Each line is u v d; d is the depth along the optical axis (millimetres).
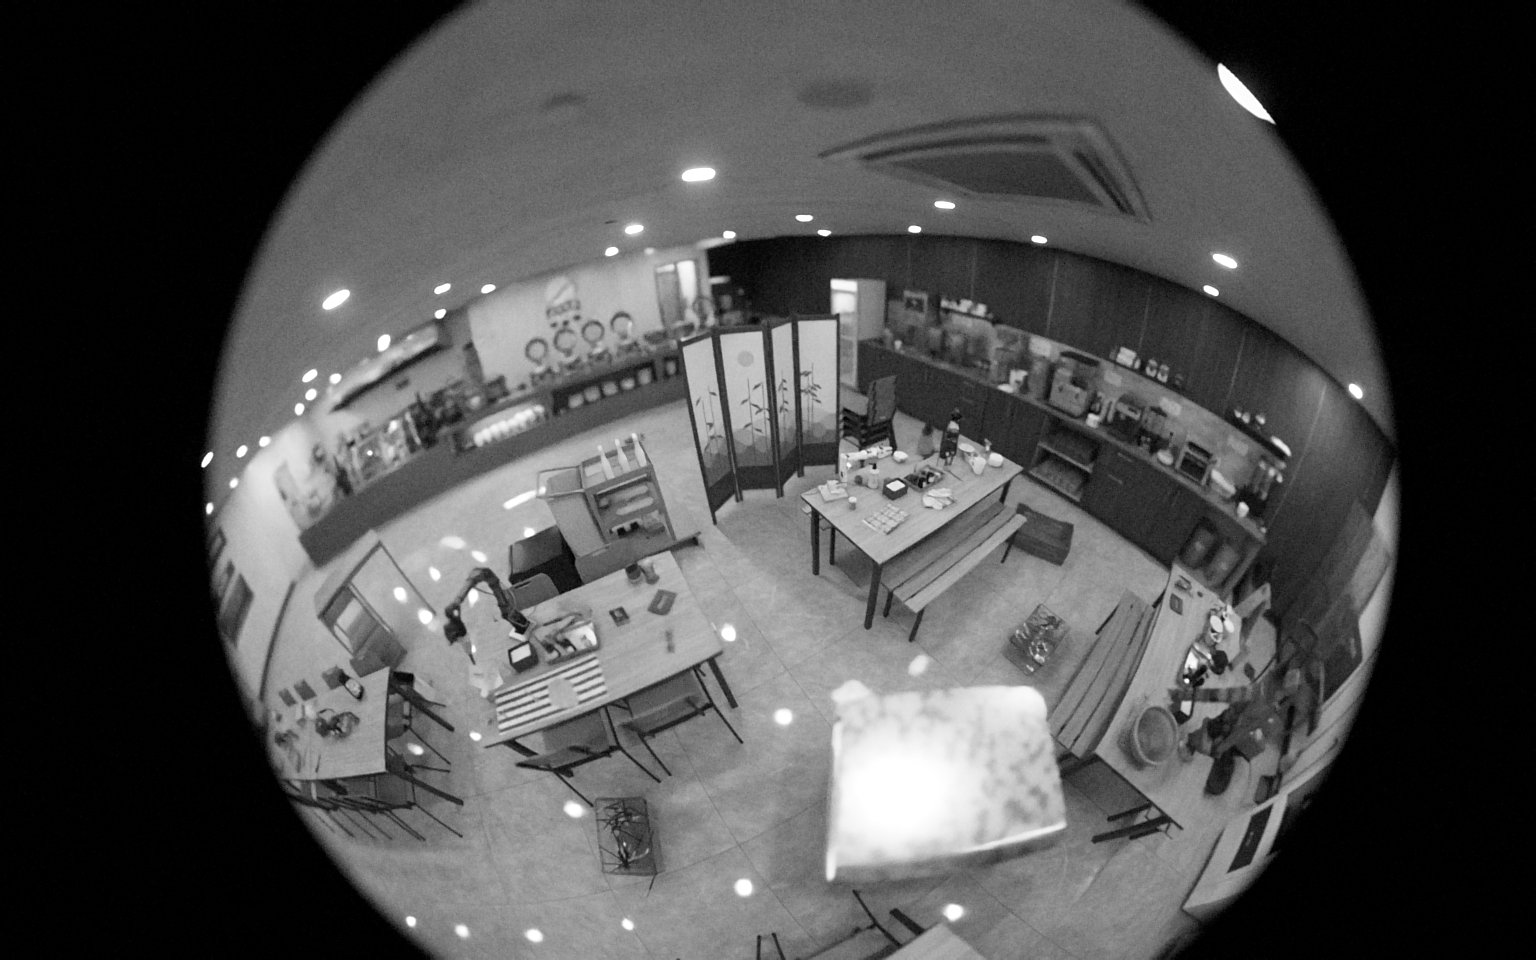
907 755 894
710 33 209
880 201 1863
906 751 905
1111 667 1425
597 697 1239
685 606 1661
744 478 3419
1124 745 853
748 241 7650
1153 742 788
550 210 978
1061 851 923
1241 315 1247
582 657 1393
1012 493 3488
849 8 161
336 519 2557
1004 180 858
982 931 663
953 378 4051
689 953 653
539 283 4824
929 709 1013
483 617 2300
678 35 198
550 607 1613
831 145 821
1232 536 1889
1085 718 1241
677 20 159
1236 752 697
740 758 1657
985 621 2305
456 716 1519
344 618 1790
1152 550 2466
